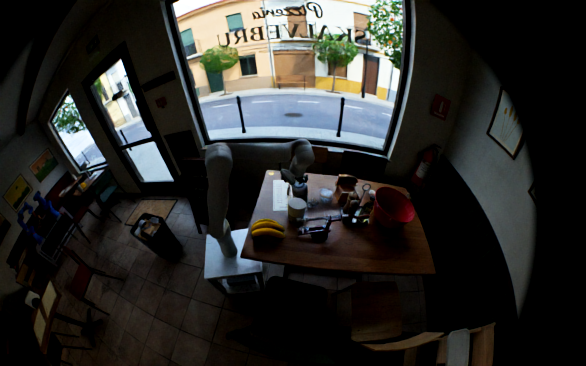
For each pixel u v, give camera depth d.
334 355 0.958
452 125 0.614
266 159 0.545
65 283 1.636
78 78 0.908
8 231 1.054
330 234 0.850
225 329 1.242
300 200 0.868
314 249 0.812
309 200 1.024
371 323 0.728
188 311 1.370
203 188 1.488
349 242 0.799
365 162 1.279
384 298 0.799
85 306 1.392
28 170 1.505
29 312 1.123
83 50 0.604
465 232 0.611
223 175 0.534
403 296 1.088
